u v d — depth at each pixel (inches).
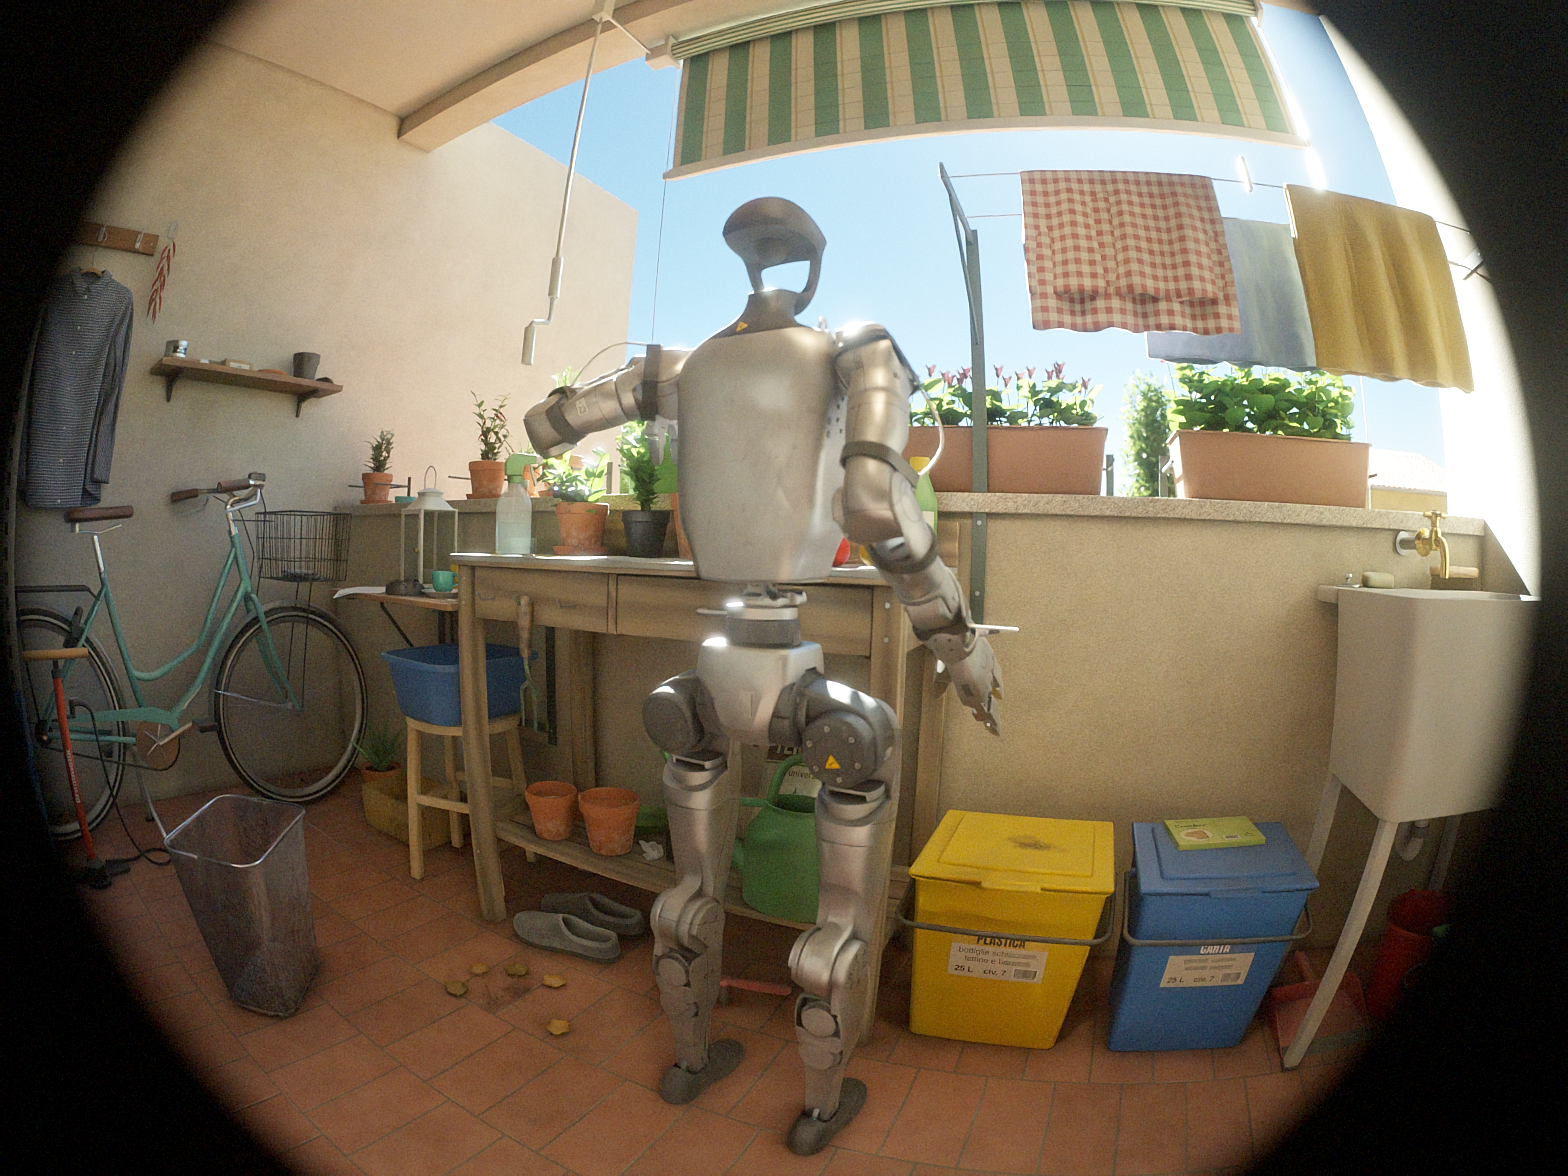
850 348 30.08
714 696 33.01
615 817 54.82
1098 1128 28.78
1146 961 35.99
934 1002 42.37
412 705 61.18
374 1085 29.85
